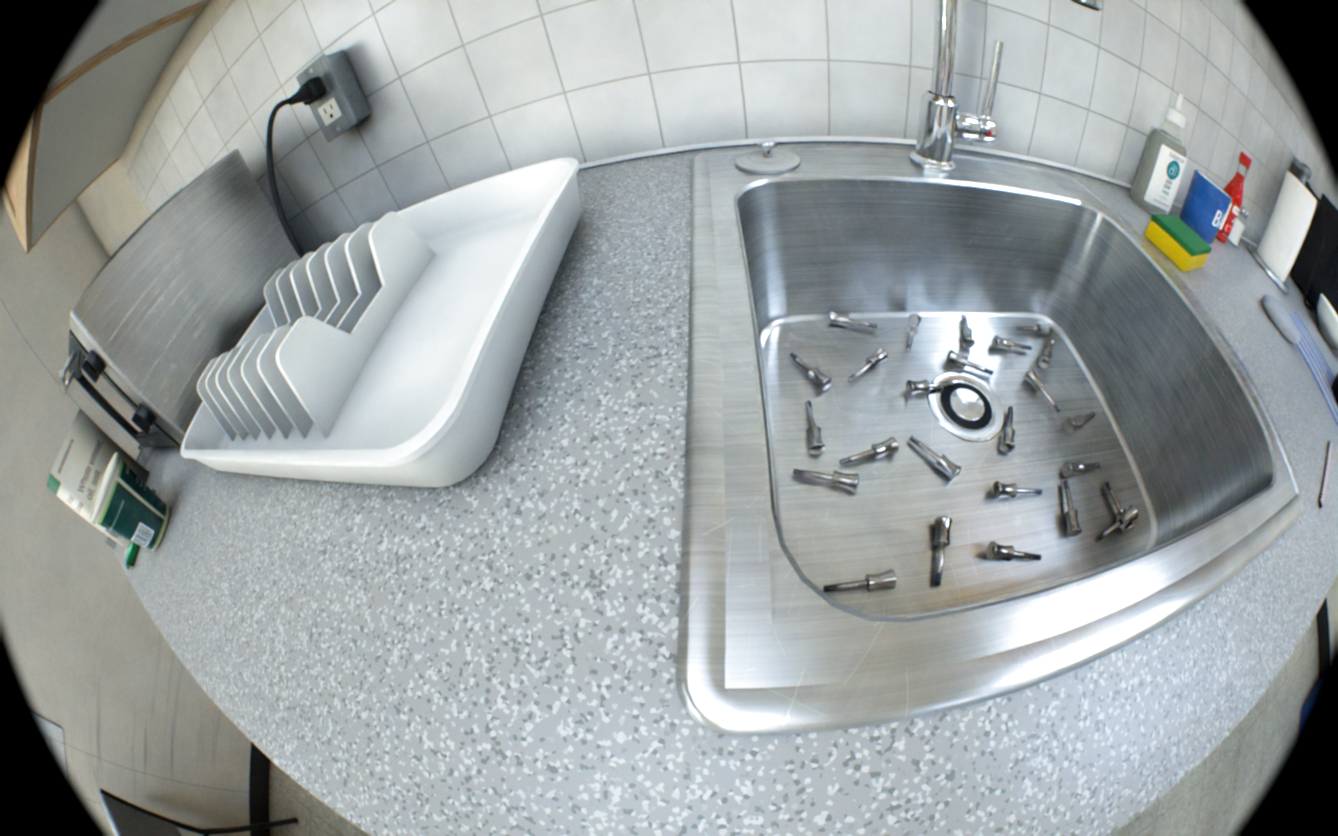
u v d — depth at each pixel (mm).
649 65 349
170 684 434
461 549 176
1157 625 81
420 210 350
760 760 108
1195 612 73
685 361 222
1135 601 93
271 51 230
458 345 258
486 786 109
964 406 355
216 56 185
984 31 243
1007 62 262
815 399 398
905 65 309
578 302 273
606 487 184
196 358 275
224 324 315
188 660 136
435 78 338
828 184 343
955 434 342
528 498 187
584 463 194
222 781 432
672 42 326
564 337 253
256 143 334
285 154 367
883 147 374
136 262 167
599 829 98
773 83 357
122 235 334
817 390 404
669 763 112
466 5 270
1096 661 89
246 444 260
